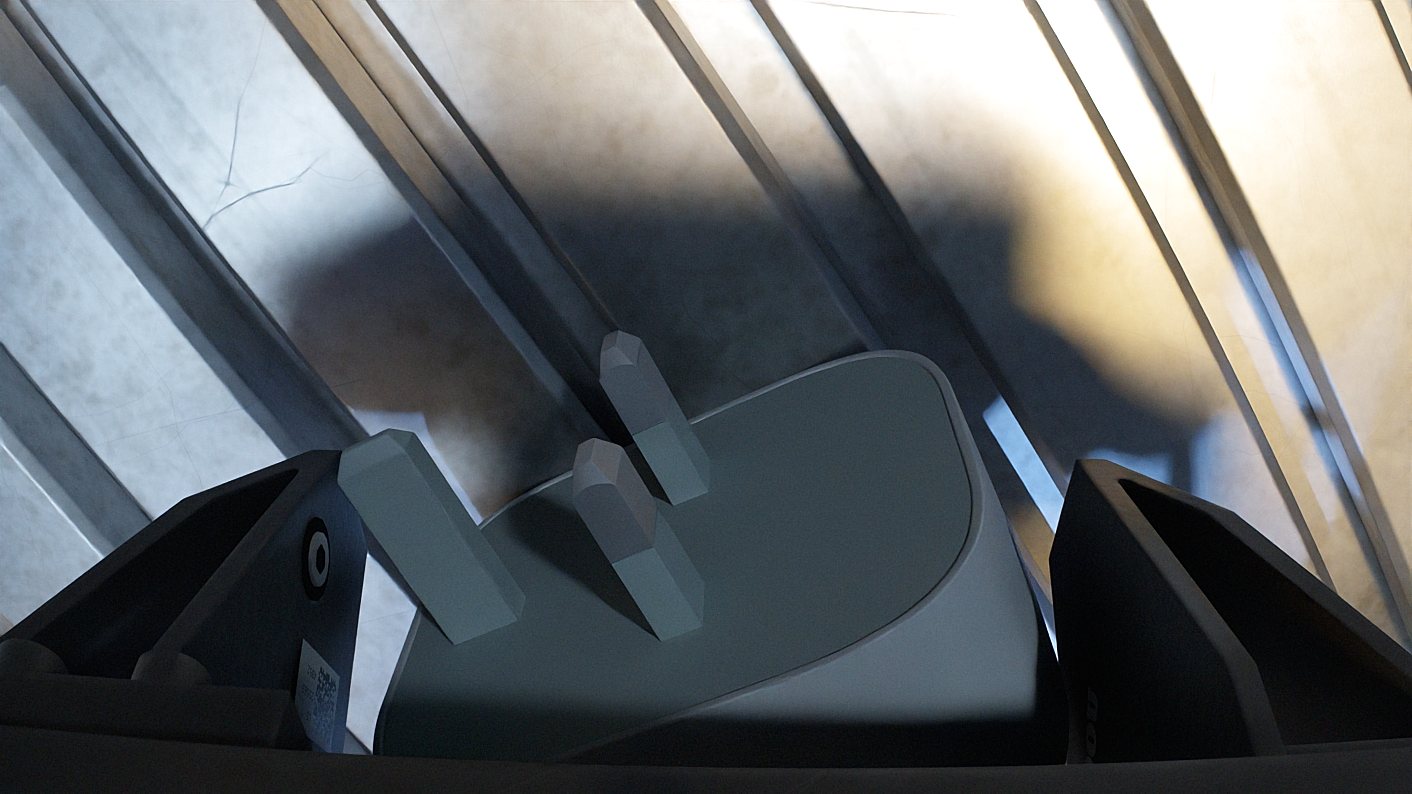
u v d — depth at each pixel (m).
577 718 0.102
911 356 0.129
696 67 0.126
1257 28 0.119
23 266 0.138
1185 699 0.085
